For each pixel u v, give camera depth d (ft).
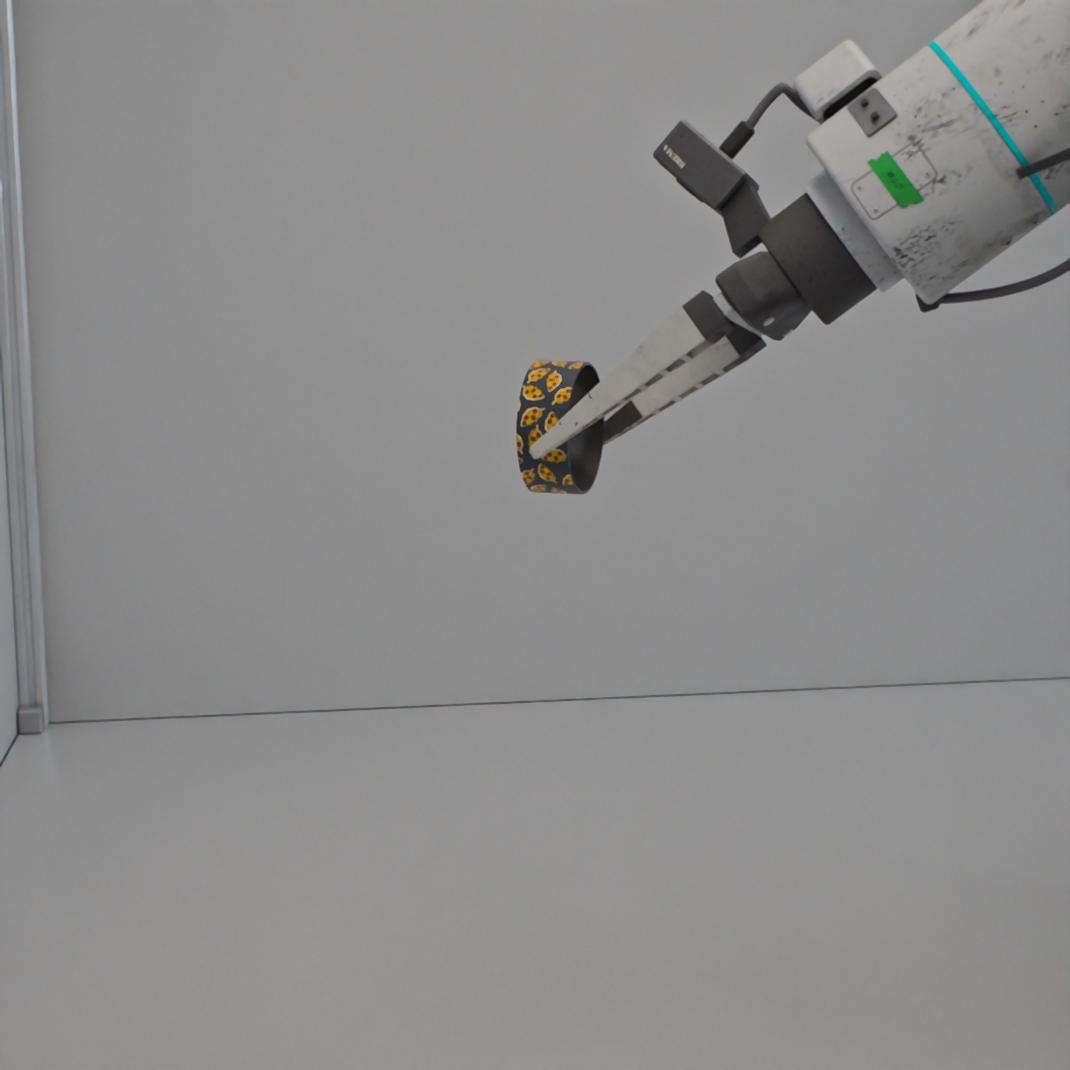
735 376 6.036
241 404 5.916
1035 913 4.094
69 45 5.767
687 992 3.712
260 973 3.864
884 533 6.126
